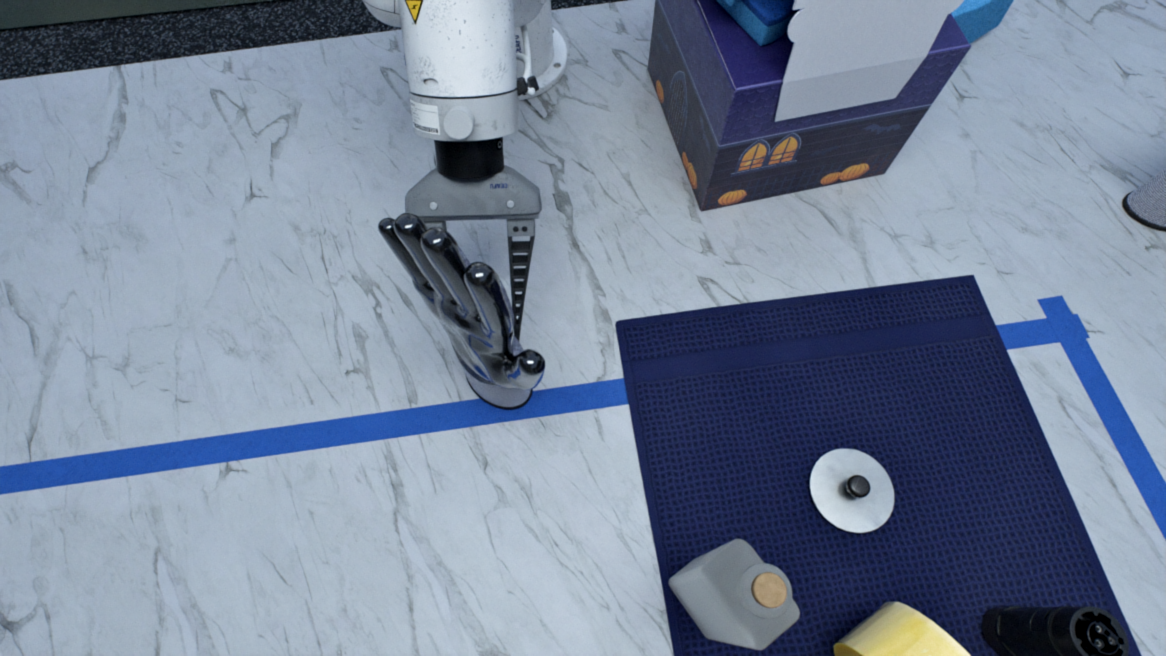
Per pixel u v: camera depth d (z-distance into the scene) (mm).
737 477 535
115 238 647
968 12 673
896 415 555
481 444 552
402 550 517
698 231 640
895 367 573
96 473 547
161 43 1761
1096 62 726
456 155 444
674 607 494
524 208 476
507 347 434
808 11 448
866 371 572
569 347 589
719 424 554
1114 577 500
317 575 510
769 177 622
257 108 717
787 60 509
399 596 502
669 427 554
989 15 698
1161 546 509
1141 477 531
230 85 732
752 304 602
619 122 700
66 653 489
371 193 666
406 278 622
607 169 674
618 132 695
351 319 605
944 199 651
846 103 541
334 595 503
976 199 651
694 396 565
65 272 631
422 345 592
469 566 511
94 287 624
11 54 1752
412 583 506
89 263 635
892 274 616
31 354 595
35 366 589
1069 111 697
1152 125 687
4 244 646
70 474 547
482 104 418
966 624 486
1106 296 602
